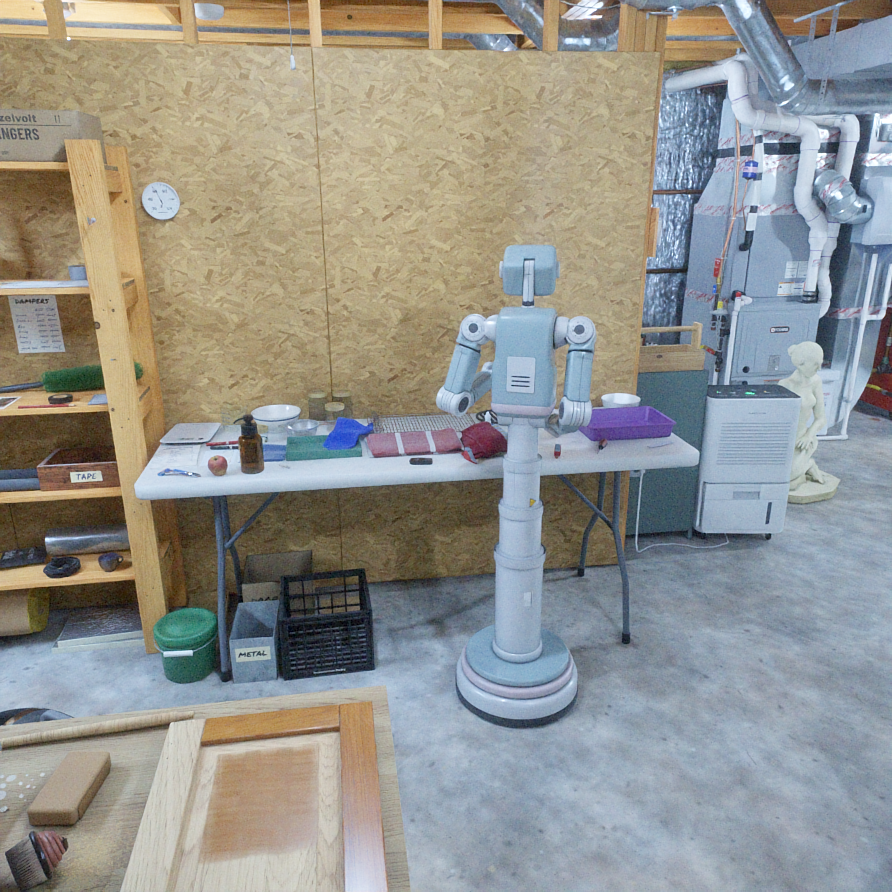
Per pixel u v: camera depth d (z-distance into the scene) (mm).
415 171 2688
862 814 2021
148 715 1286
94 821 1100
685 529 3550
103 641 2762
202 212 2630
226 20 3671
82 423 2799
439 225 2759
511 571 2304
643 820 1997
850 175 4615
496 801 2058
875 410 5554
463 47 4250
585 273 2895
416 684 2541
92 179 2218
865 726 2343
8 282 2459
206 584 3075
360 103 2594
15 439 2783
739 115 4301
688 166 5260
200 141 2560
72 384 2619
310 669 2584
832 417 4988
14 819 1108
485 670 2362
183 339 2755
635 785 2111
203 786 1116
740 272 4685
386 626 2879
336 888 955
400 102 2611
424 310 2849
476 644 2496
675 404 3339
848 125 4418
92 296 2318
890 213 4377
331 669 2597
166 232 2634
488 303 2877
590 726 2339
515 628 2362
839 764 2191
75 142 2182
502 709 2318
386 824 1085
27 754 1232
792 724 2349
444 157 2688
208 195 2616
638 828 1972
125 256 2593
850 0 3317
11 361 2696
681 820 1997
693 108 5141
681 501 3500
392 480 2383
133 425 2460
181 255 2664
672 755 2221
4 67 2418
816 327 4721
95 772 1151
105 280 2309
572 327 2086
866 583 3174
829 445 4856
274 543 3061
